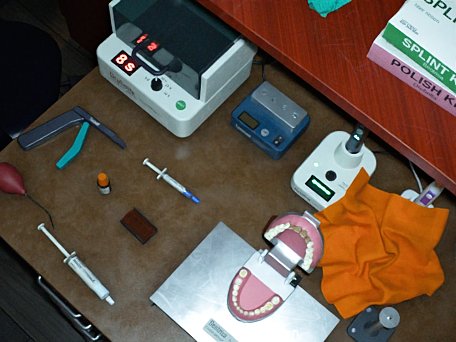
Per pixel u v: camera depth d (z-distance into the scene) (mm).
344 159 1042
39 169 1066
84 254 1012
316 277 1018
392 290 975
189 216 1048
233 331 927
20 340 1796
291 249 849
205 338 921
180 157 1089
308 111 1139
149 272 1007
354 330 980
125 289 994
